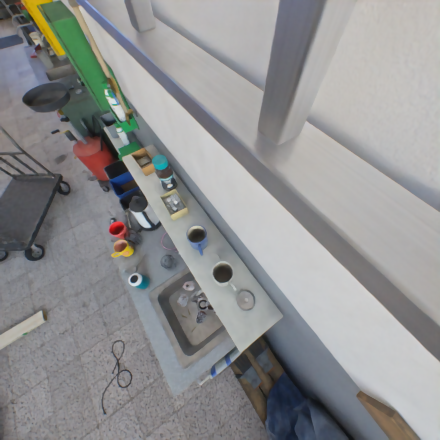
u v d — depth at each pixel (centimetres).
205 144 42.0
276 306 64.5
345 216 11.2
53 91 176.8
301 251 31.5
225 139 16.3
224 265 66.5
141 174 93.6
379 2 10.3
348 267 11.7
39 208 212.1
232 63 22.0
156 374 163.6
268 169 13.3
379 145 13.9
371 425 48.1
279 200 14.2
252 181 32.9
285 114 11.8
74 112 207.5
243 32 18.6
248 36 18.3
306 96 11.3
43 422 151.0
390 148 13.5
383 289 10.3
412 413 29.2
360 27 11.5
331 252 12.3
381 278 10.0
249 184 34.4
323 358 52.1
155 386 159.8
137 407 153.9
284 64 10.0
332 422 79.3
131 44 23.6
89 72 116.1
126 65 63.5
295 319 54.8
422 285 9.3
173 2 25.2
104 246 220.2
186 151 57.6
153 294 107.7
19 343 176.8
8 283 202.9
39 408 155.0
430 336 9.3
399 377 27.1
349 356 37.4
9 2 326.7
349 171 12.8
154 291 108.5
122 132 156.2
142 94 66.1
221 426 147.5
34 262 213.2
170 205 81.3
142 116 88.6
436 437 27.3
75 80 218.3
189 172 68.8
